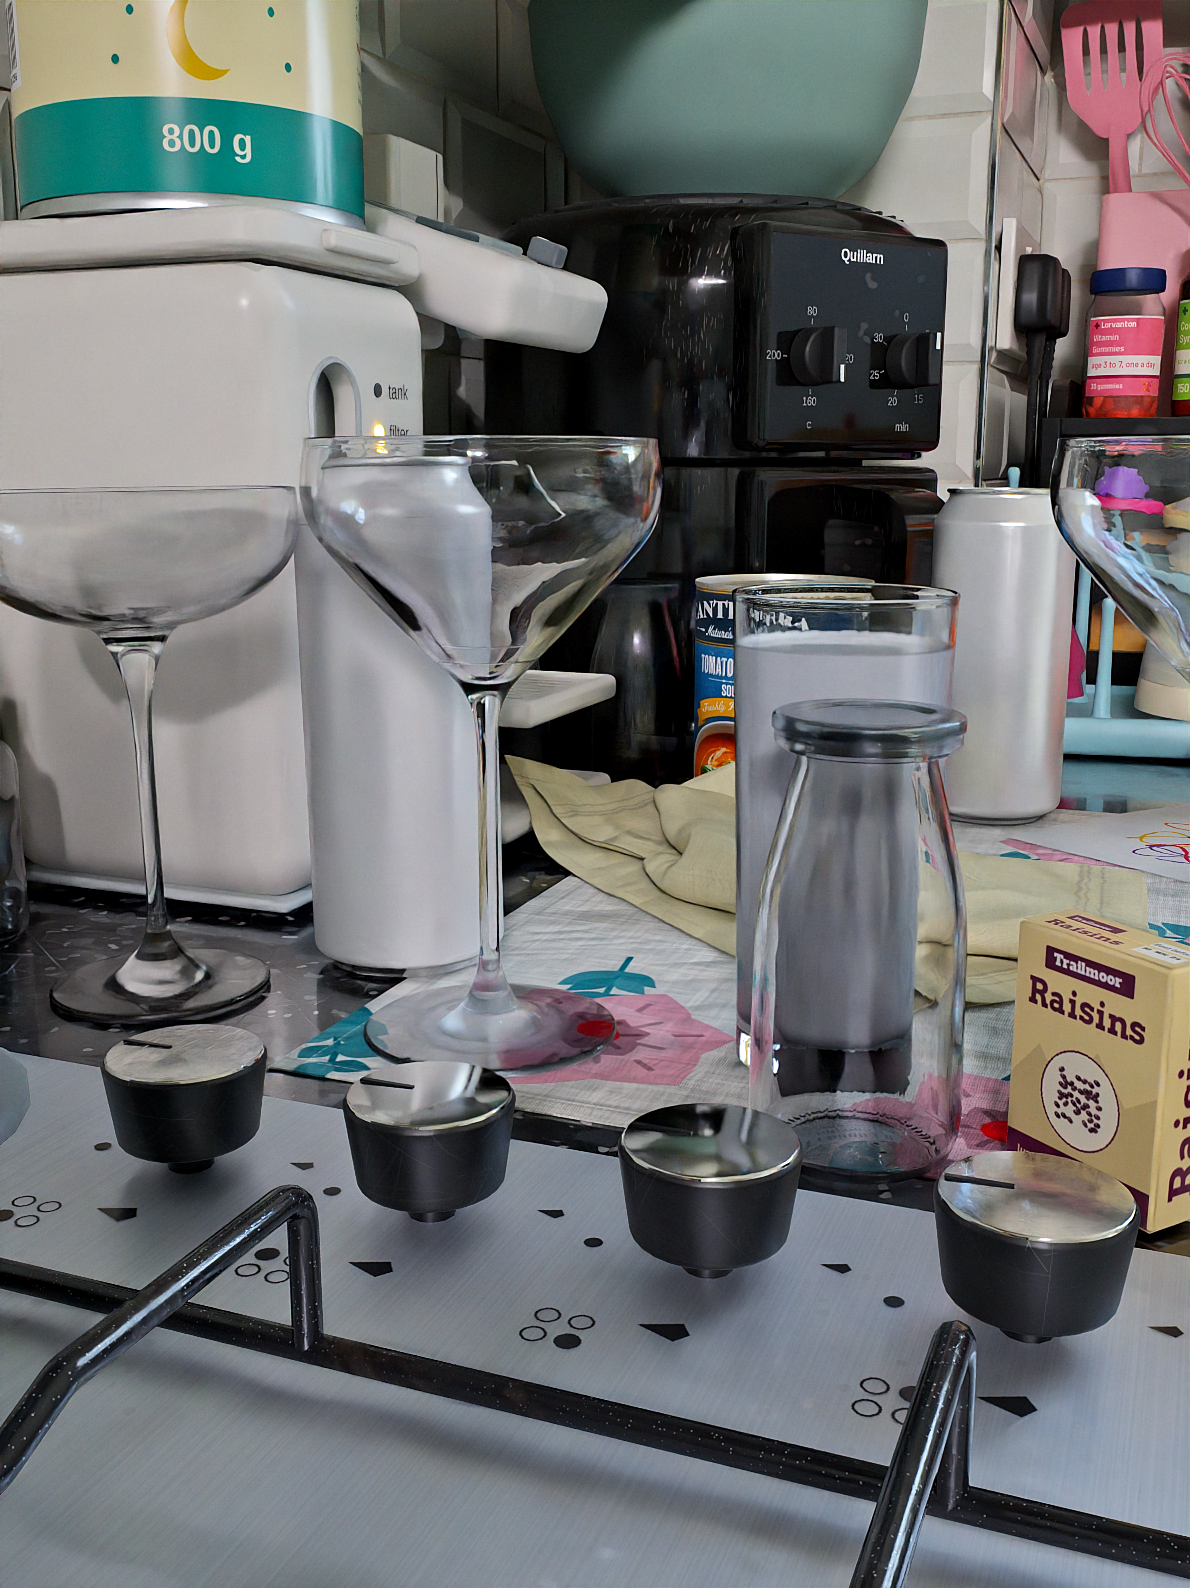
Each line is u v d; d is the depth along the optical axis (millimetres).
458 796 511
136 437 560
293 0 547
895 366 839
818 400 824
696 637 759
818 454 838
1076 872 648
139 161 538
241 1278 320
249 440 545
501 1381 273
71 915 597
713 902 584
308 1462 266
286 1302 311
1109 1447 266
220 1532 249
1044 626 713
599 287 725
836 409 832
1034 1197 293
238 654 562
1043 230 1253
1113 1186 298
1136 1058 345
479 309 645
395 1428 276
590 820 709
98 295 556
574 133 900
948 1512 243
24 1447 213
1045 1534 238
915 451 875
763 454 829
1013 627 710
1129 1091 348
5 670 605
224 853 582
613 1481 261
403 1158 327
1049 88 1236
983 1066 446
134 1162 373
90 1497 257
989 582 709
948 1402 215
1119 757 918
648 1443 262
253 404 543
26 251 562
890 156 1026
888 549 808
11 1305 316
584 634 868
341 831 510
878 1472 248
